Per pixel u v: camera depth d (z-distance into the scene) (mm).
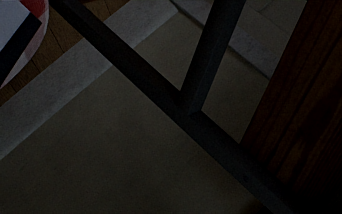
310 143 629
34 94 1649
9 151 1592
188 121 713
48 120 1622
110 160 1541
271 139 665
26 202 1519
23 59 433
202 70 673
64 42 1668
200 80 680
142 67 757
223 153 688
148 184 1496
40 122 1614
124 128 1577
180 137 1542
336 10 561
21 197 1528
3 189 1546
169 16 1715
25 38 54
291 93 628
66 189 1521
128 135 1566
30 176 1552
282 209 649
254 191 671
